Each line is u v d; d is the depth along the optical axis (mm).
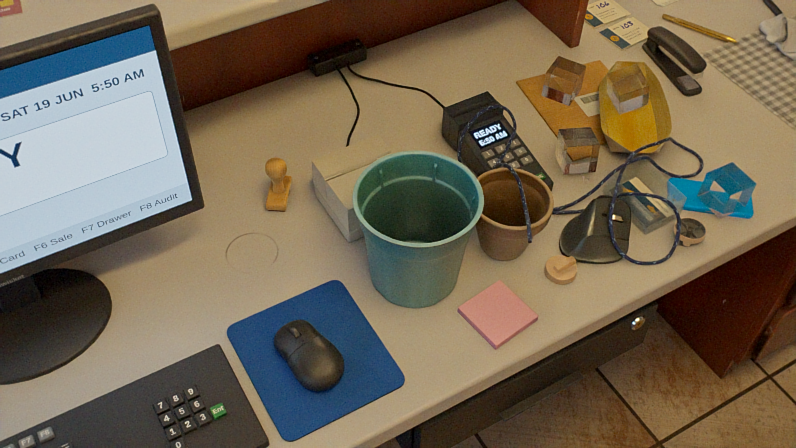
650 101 1428
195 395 1032
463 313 1134
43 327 1100
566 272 1181
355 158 1228
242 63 1398
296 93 1432
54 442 994
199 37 1064
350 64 1479
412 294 1119
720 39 1551
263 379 1070
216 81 1395
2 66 843
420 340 1116
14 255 1010
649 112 1410
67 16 1047
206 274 1180
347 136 1366
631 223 1256
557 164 1333
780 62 1508
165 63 939
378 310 1146
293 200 1274
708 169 1332
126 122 965
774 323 1765
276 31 1389
